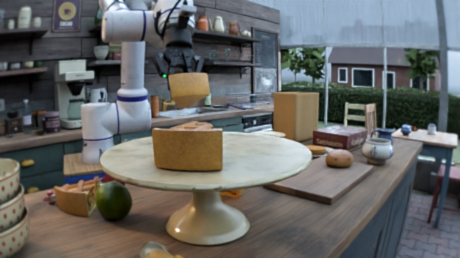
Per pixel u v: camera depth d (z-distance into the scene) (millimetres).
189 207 497
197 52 3002
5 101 1716
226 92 3365
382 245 845
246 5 3430
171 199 634
